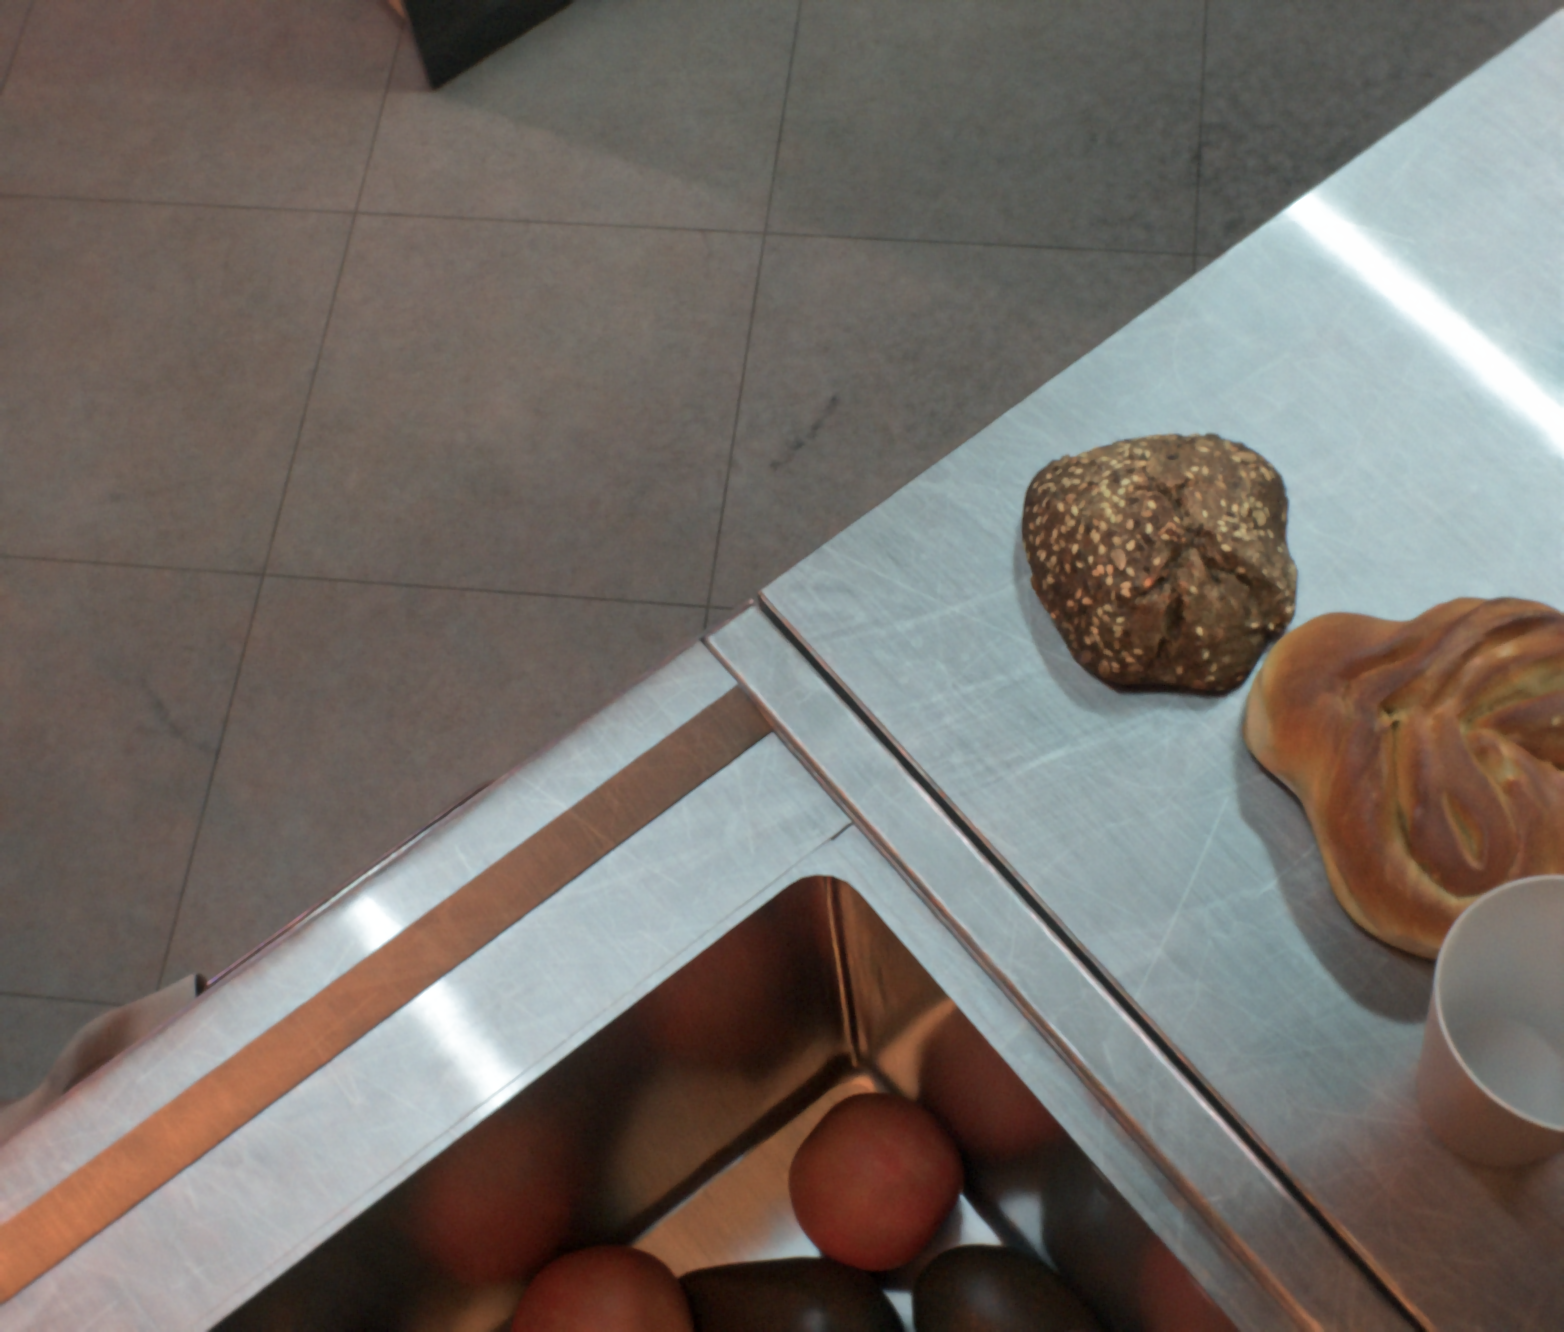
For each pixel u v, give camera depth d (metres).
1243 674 0.859
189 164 2.128
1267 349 0.933
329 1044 0.835
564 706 1.831
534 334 2.004
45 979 1.759
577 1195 0.975
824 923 0.920
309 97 2.153
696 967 0.864
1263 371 0.928
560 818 0.863
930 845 0.845
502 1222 0.935
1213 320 0.942
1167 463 0.872
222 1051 0.830
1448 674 0.810
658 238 2.042
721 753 0.877
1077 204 2.020
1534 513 0.888
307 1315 0.862
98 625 1.903
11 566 1.937
